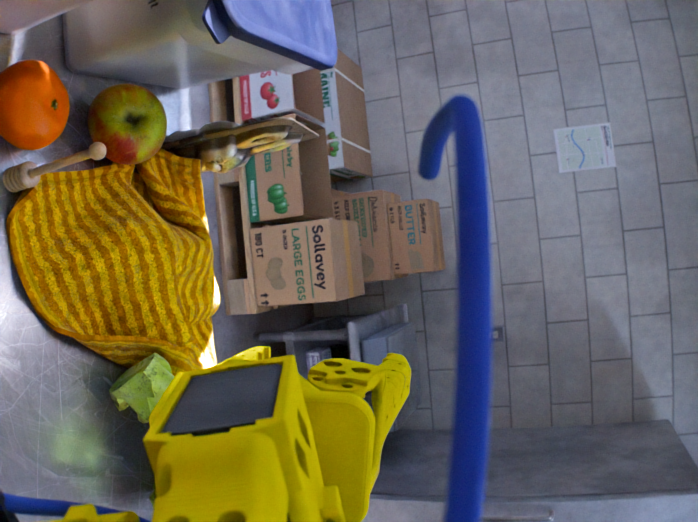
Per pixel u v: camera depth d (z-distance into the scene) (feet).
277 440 0.333
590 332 8.009
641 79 7.569
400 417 7.349
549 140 8.134
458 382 0.173
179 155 1.745
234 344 7.208
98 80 1.542
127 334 1.486
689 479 5.204
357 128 8.497
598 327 7.963
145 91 1.466
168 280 1.531
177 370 1.592
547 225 8.200
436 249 7.876
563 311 8.151
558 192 8.120
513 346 8.442
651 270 7.649
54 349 1.322
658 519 4.995
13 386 1.181
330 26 1.764
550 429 7.771
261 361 0.446
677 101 7.386
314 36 1.634
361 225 7.899
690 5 7.190
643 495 5.118
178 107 1.929
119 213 1.457
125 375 1.485
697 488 5.003
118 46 1.327
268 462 0.313
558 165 8.095
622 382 7.840
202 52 1.475
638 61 7.566
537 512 5.471
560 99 8.040
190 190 1.887
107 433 1.461
